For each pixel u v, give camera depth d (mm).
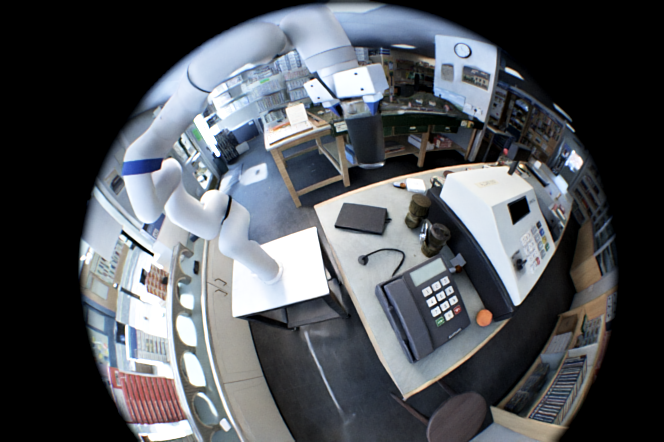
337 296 1176
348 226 506
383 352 372
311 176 2077
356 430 930
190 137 1480
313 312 1358
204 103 88
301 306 1387
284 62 1256
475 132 1496
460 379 990
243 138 3320
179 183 227
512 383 826
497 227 268
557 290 1025
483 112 1135
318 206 572
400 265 449
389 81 1984
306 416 1006
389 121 1208
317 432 937
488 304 355
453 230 406
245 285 683
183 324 762
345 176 1751
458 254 422
